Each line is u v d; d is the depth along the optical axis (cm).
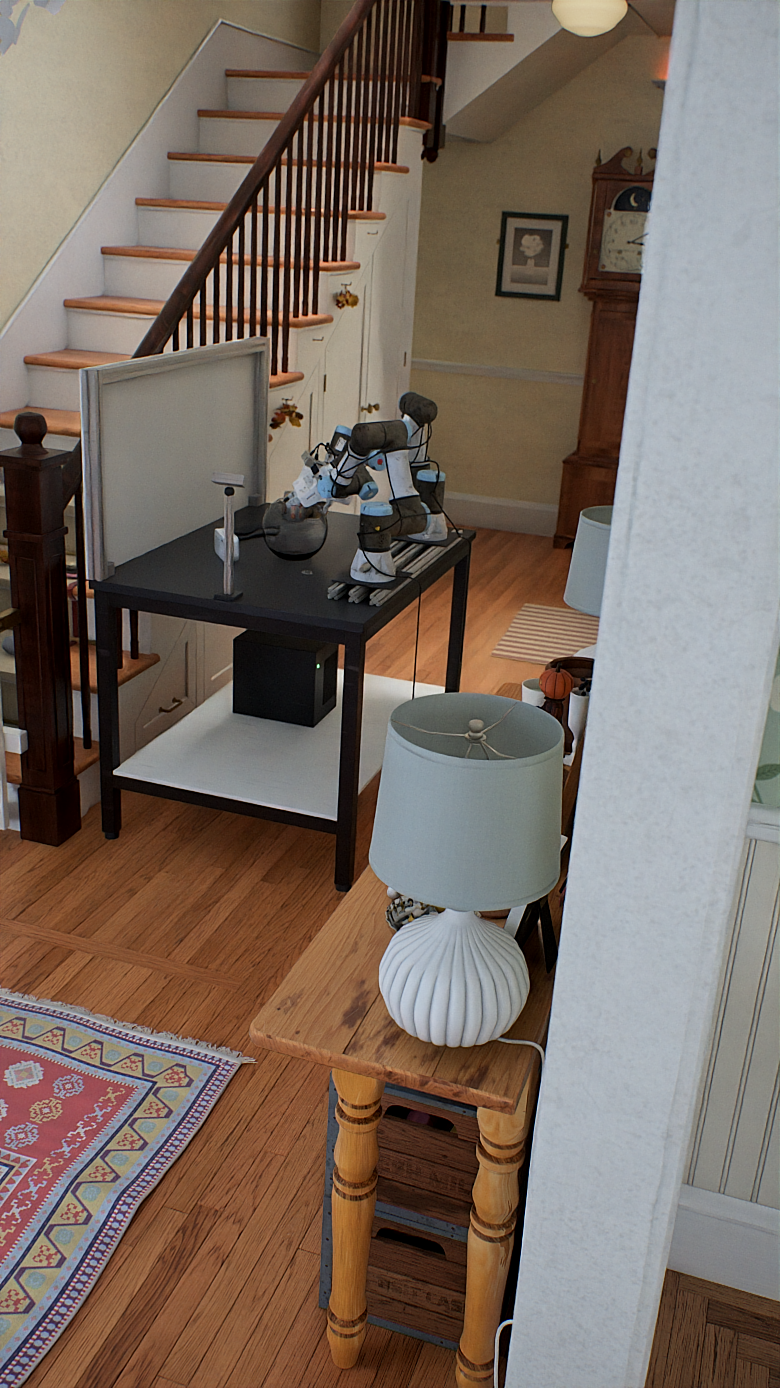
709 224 101.2
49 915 336.6
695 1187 228.4
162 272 526.8
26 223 481.6
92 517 341.3
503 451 754.4
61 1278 223.8
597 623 602.7
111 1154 253.3
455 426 758.8
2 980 308.1
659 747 117.7
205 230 545.7
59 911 338.8
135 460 361.2
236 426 421.6
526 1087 177.3
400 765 155.1
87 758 383.5
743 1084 218.0
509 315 726.2
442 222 720.8
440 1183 204.3
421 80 575.8
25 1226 234.7
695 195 100.8
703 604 111.8
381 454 382.8
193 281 400.0
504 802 151.5
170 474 382.8
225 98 611.0
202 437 399.1
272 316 469.0
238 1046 289.3
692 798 118.3
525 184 699.3
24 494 334.5
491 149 698.8
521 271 715.2
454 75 592.3
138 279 531.4
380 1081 187.8
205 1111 266.6
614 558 113.6
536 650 560.6
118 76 524.0
